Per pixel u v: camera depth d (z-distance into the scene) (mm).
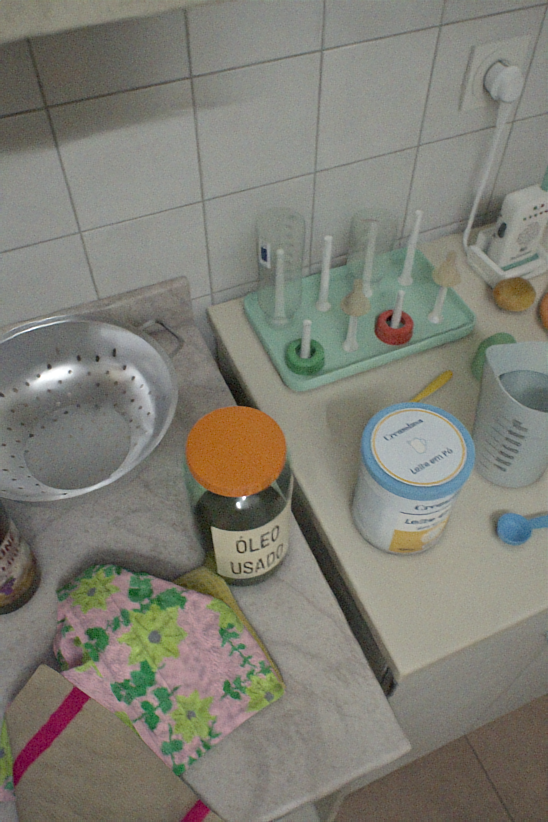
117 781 587
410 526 657
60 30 328
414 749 1201
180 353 905
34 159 704
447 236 1024
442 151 924
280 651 668
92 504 767
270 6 686
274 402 830
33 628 681
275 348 879
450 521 732
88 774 582
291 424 810
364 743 618
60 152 710
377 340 888
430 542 699
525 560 705
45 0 316
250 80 736
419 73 817
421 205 984
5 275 791
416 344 860
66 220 771
